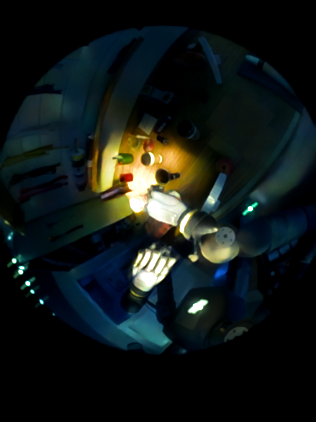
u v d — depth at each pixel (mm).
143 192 648
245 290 179
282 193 552
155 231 567
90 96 214
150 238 2489
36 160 184
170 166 462
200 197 405
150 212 225
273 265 447
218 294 161
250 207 702
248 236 92
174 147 419
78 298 449
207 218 142
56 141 236
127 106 396
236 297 128
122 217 769
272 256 533
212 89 219
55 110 139
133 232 1103
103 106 244
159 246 223
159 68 252
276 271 333
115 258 1316
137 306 133
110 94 220
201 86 237
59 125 189
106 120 385
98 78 164
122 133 527
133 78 264
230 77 144
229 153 281
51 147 216
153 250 219
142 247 3065
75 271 768
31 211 245
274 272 334
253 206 679
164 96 296
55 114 151
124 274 5330
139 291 158
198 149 354
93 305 491
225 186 324
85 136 350
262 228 88
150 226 542
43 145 185
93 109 276
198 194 408
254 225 99
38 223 291
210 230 124
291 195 454
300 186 337
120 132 511
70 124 243
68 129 252
